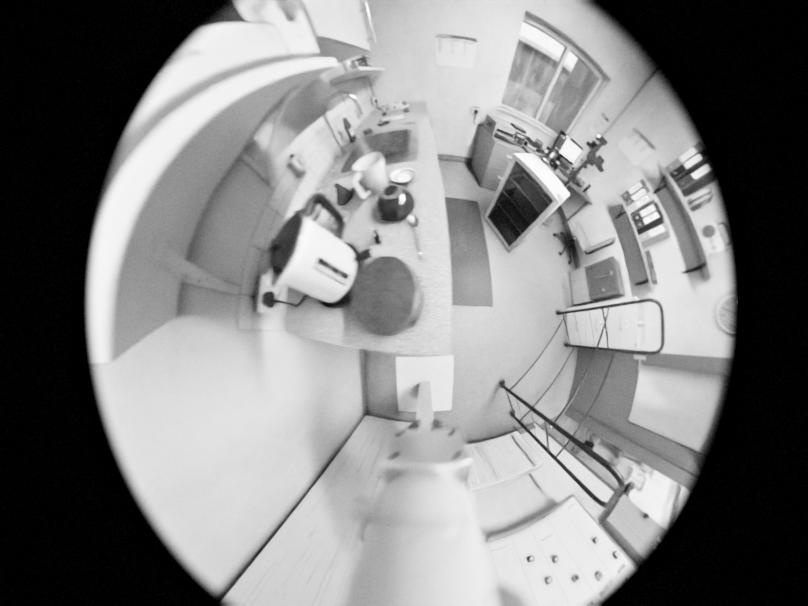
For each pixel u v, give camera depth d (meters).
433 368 1.167
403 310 0.239
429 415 0.637
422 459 0.070
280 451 0.191
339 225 0.306
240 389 0.138
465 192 1.349
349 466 0.451
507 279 1.189
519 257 1.195
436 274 0.343
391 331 0.237
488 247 1.246
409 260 0.353
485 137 0.762
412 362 1.192
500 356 1.117
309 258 0.187
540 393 0.971
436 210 0.364
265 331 0.291
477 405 1.082
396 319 0.238
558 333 1.024
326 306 0.341
